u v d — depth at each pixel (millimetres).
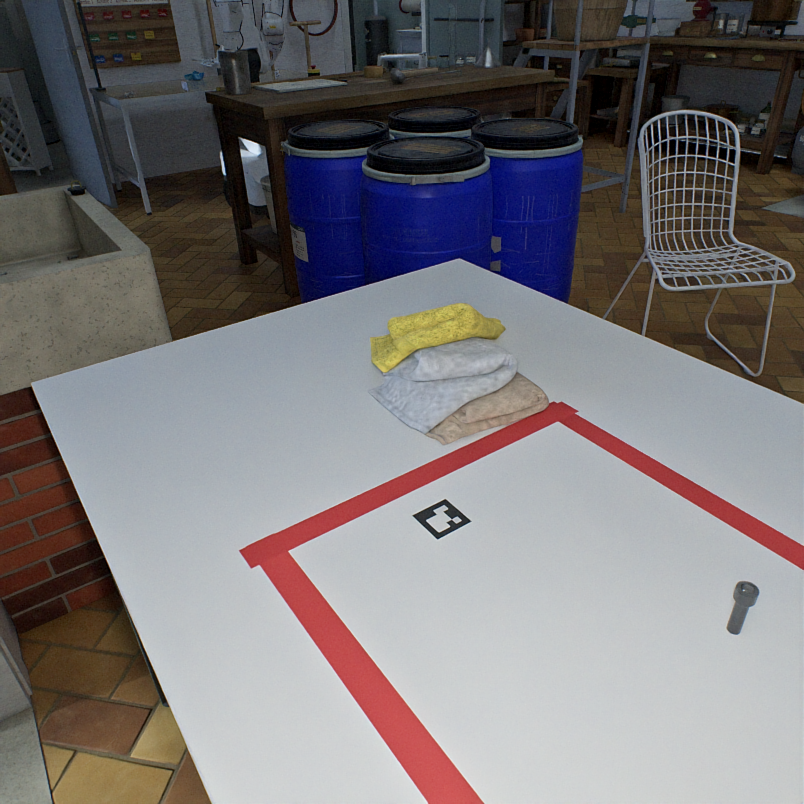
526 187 2481
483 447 825
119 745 1334
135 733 1355
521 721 517
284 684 552
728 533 684
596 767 485
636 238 3837
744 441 818
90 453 842
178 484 783
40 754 1324
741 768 481
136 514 740
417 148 2333
